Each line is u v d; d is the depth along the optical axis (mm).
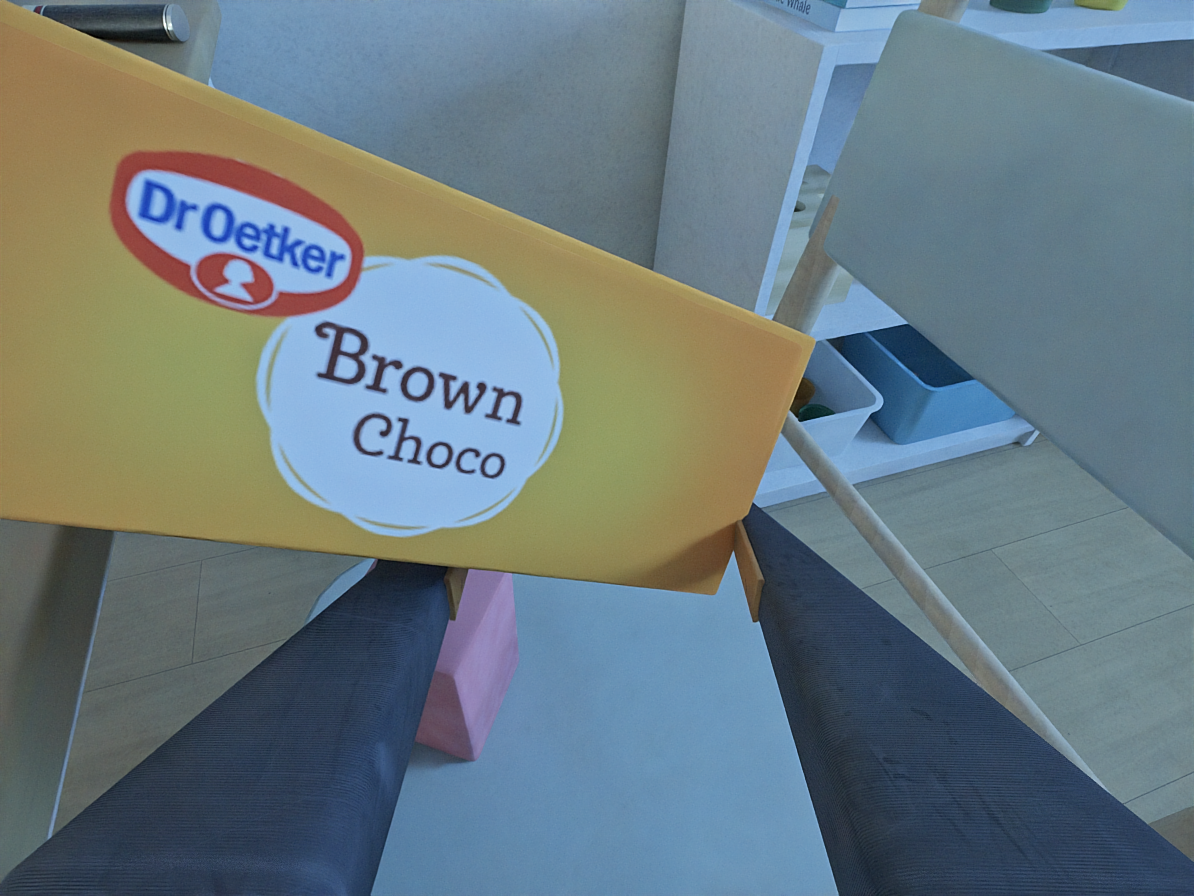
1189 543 247
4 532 181
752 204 752
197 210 80
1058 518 1171
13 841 138
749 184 749
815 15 644
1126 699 933
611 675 458
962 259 321
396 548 106
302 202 85
